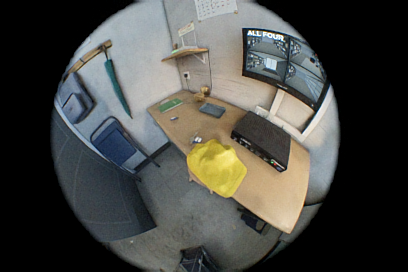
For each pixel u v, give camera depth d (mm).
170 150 1270
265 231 192
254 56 208
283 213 99
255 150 290
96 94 322
